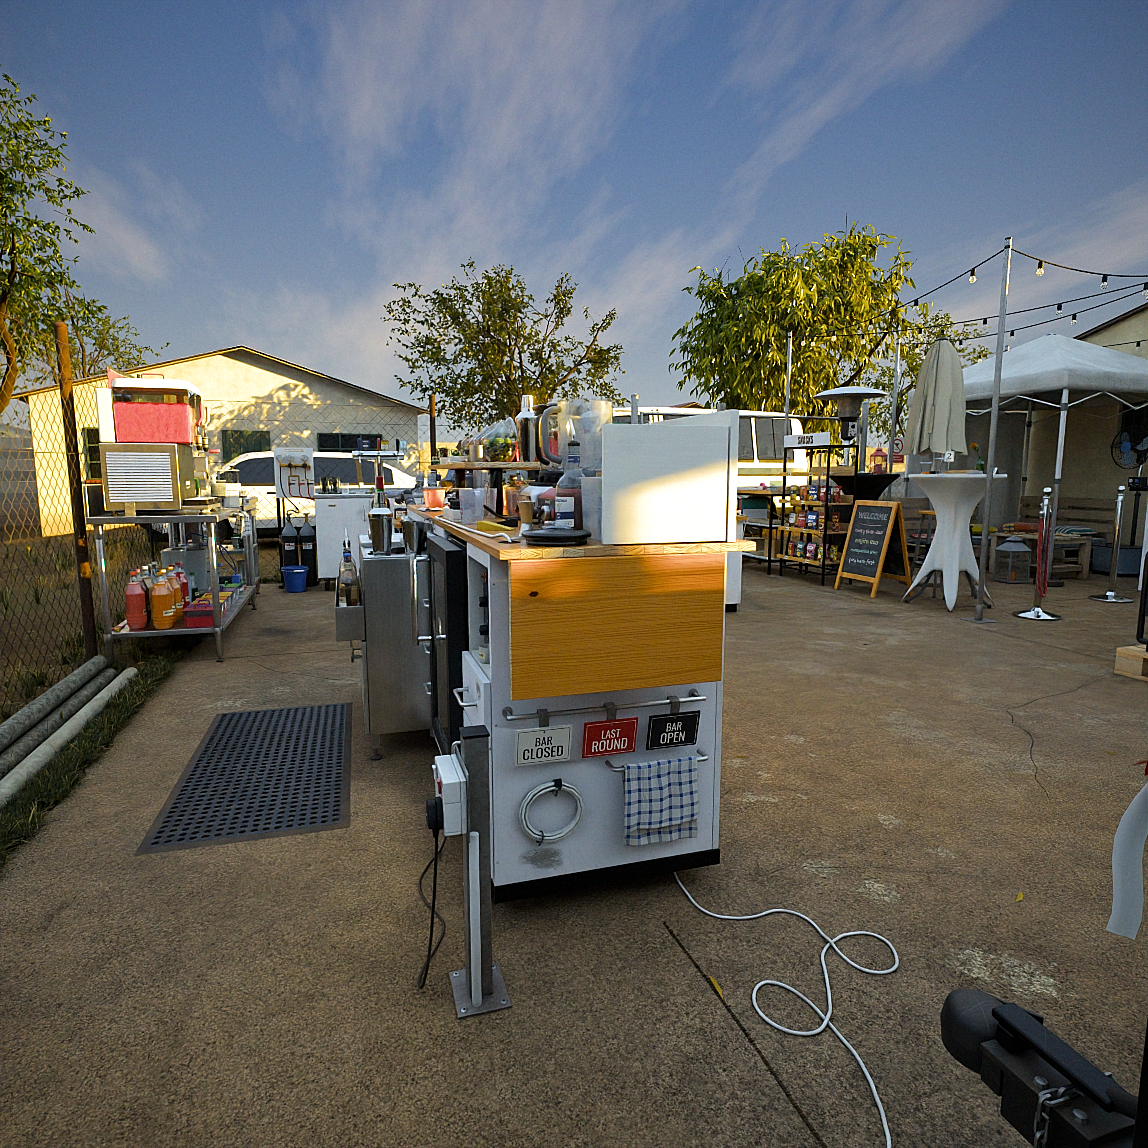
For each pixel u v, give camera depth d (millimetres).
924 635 4896
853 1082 1303
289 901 1857
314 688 3697
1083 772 2654
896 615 5585
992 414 5175
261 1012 1475
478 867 1445
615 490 1569
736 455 1642
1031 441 9317
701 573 1628
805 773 2647
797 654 4386
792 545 7570
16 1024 1443
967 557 5847
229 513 4517
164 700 3504
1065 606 5956
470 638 1943
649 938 1708
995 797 2450
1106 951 1661
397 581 2702
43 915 1799
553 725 1724
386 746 2912
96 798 2448
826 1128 1212
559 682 1561
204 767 2705
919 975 1581
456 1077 1316
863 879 1955
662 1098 1270
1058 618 5388
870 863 2036
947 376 6760
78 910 1820
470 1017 1461
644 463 1581
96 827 2247
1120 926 401
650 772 1748
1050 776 2619
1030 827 2242
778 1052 1371
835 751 2854
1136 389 7046
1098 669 4045
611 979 1569
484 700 1666
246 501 5916
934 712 3320
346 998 1514
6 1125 1219
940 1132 1204
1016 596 6441
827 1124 1219
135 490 3993
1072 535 7415
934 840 2163
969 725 3149
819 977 1575
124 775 2634
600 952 1659
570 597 1542
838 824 2262
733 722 3188
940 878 1960
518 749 1654
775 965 1613
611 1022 1446
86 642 4144
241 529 4634
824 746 2908
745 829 2231
